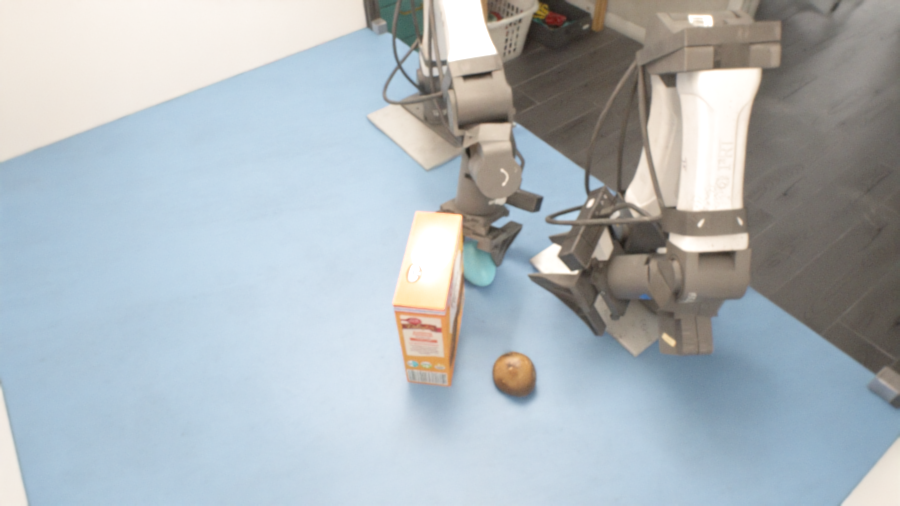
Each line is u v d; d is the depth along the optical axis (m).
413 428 0.746
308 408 0.769
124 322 0.874
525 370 0.751
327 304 0.885
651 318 0.838
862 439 0.717
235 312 0.880
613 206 0.738
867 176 2.366
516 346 0.824
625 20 3.154
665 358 0.803
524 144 1.132
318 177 1.086
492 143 0.699
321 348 0.832
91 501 0.697
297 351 0.830
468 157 0.743
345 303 0.885
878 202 2.264
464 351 0.821
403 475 0.706
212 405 0.777
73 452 0.739
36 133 1.158
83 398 0.790
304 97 1.268
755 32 0.541
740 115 0.562
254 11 1.280
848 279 2.015
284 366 0.814
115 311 0.889
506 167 0.706
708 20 0.599
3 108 1.098
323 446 0.734
